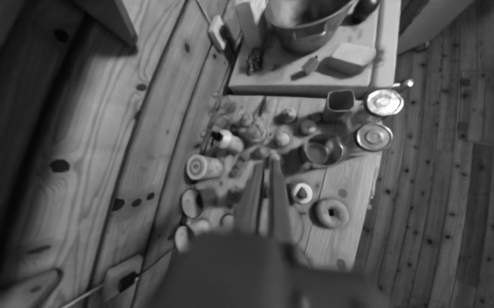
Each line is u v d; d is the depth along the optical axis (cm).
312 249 32.9
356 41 33.9
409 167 78.8
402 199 77.3
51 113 18.3
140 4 24.7
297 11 40.6
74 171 21.8
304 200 30.7
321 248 32.1
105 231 28.9
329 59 36.3
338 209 30.5
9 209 16.7
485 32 72.8
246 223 6.9
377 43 32.3
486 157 64.3
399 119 85.7
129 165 30.6
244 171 46.3
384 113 25.0
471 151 67.4
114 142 26.7
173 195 46.2
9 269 16.6
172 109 38.4
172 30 32.6
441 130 74.9
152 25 27.7
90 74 21.0
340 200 32.6
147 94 32.1
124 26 19.9
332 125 37.0
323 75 36.2
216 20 41.7
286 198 7.9
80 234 24.0
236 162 48.3
